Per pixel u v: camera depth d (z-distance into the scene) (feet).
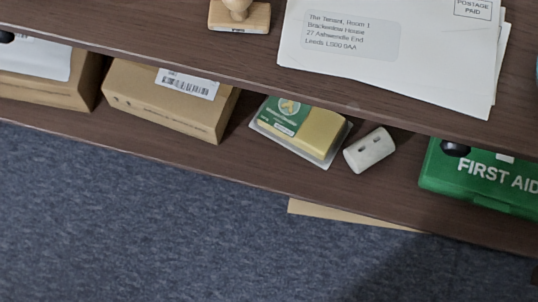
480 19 3.022
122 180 5.616
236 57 3.016
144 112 4.898
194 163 4.961
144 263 5.475
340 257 5.476
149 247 5.501
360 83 2.988
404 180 4.926
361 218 5.534
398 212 4.879
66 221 5.548
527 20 3.047
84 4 3.075
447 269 5.450
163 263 5.474
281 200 5.575
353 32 3.013
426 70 2.976
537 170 4.688
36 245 5.508
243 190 5.593
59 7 3.073
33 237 5.522
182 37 3.037
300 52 2.996
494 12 3.034
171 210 5.563
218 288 5.431
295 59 2.992
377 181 4.926
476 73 2.973
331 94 2.978
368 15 3.031
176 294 5.423
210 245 5.502
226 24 2.989
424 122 2.950
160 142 4.995
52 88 4.716
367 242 5.500
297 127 4.873
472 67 2.978
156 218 5.550
